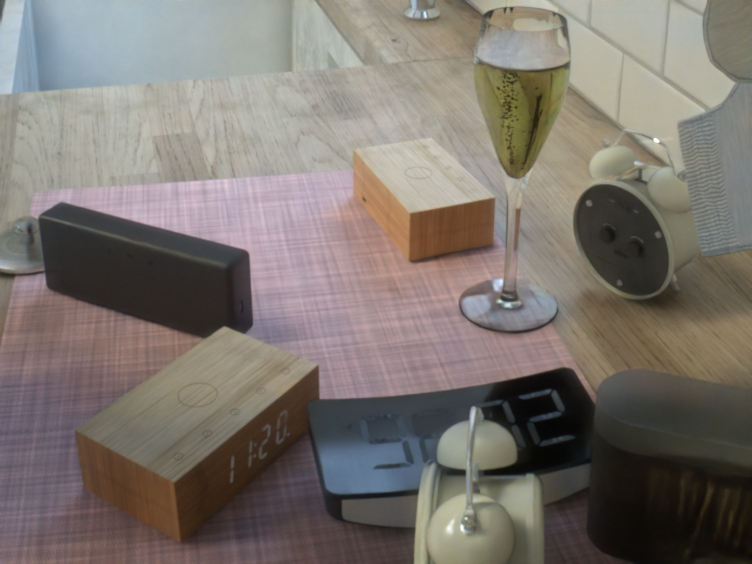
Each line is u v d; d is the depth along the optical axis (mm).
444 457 448
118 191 868
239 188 887
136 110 1039
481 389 597
